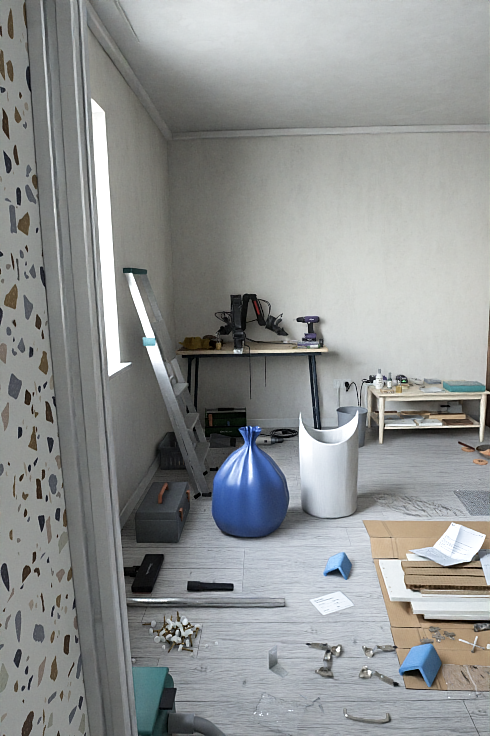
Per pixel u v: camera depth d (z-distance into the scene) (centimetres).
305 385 455.6
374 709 151.1
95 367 44.7
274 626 190.9
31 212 41.0
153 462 353.1
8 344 36.7
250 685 162.1
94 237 45.2
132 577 225.9
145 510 256.8
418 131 412.9
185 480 339.8
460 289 437.9
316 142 421.4
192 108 363.3
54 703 42.6
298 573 226.4
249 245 436.9
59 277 43.3
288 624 191.9
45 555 42.1
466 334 444.1
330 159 423.4
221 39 260.6
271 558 239.6
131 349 304.2
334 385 454.0
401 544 240.4
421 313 442.2
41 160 41.7
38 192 42.2
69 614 46.9
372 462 365.0
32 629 39.1
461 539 218.2
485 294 437.9
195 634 186.4
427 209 427.7
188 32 252.1
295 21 243.8
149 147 359.9
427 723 145.2
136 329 316.7
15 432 37.5
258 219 433.1
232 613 199.3
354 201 428.4
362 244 434.1
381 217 429.9
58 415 45.3
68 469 46.1
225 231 435.5
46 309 43.7
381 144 420.2
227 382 457.2
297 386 456.0
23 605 37.8
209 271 441.5
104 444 46.7
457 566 206.1
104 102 257.9
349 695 156.8
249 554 243.7
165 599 203.9
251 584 218.8
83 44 42.6
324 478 275.9
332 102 357.5
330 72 305.5
